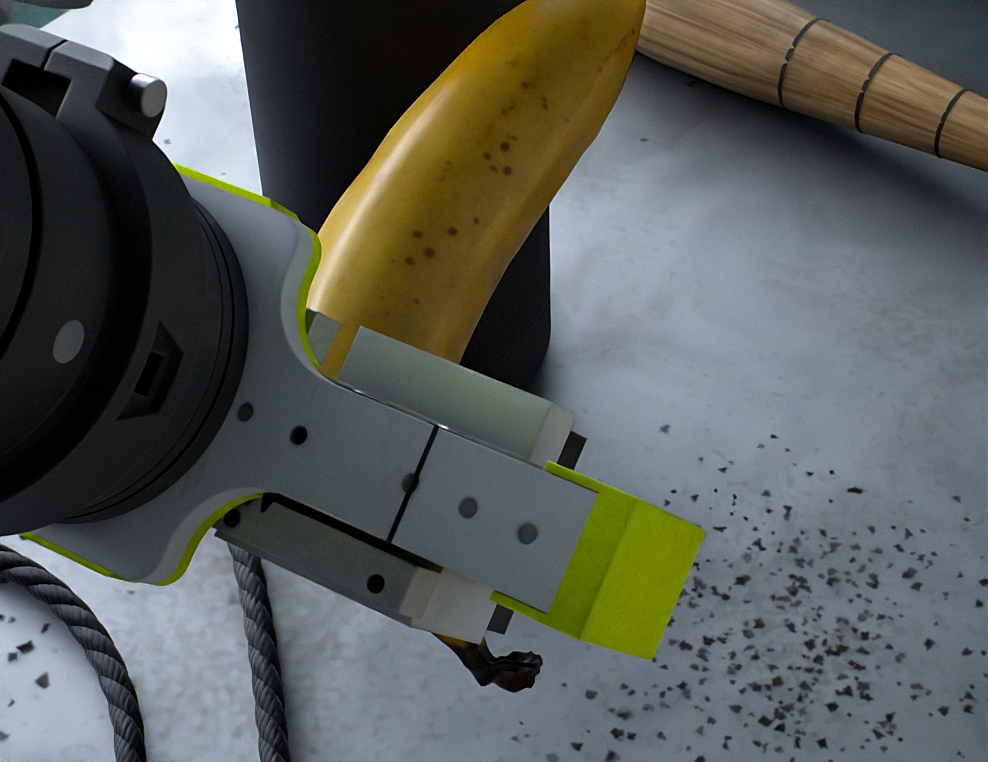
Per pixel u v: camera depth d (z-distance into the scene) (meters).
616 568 0.308
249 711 0.524
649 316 0.612
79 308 0.292
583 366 0.600
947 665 0.529
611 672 0.529
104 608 0.546
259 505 0.340
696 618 0.540
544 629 0.539
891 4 0.707
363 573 0.331
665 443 0.580
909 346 0.602
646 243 0.633
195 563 0.555
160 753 0.517
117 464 0.308
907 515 0.561
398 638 0.538
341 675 0.531
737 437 0.581
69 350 0.293
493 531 0.313
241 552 0.547
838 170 0.653
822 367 0.597
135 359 0.298
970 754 0.511
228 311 0.328
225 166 0.660
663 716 0.520
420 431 0.320
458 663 0.532
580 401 0.591
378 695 0.526
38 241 0.283
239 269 0.336
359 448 0.323
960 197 0.643
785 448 0.577
